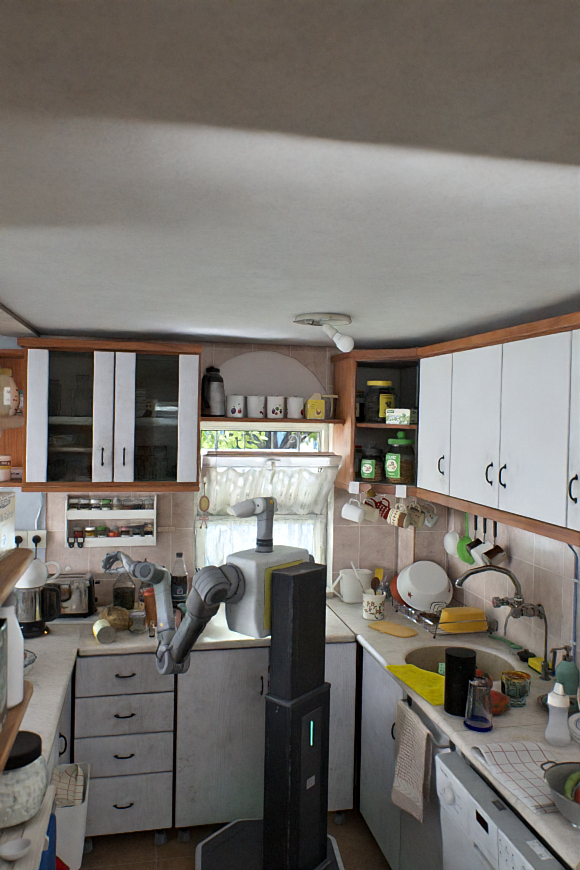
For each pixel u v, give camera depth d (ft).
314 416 11.302
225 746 9.778
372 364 11.427
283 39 2.193
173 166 3.347
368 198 3.780
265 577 7.799
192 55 2.303
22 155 3.242
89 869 9.241
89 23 2.125
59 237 4.772
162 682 9.570
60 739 8.036
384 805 9.156
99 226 4.466
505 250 4.887
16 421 3.795
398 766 7.823
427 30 2.126
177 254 5.215
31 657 8.873
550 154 3.101
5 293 7.137
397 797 7.744
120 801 9.482
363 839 10.015
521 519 7.533
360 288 6.458
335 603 11.705
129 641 9.565
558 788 5.712
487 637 10.052
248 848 8.403
